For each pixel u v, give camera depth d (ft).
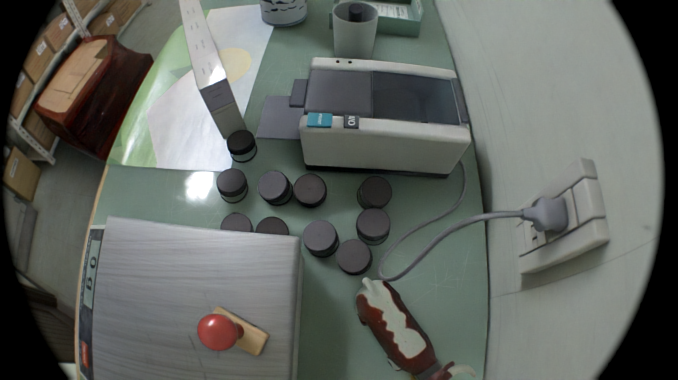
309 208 1.250
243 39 1.737
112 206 1.241
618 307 0.381
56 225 3.800
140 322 0.762
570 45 0.614
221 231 0.917
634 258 0.368
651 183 0.337
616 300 0.397
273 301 0.823
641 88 0.345
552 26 0.687
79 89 3.268
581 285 0.558
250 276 0.854
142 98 1.526
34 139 3.766
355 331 1.033
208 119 1.451
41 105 3.229
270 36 1.747
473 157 1.358
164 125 1.445
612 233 0.469
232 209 1.246
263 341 0.720
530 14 0.806
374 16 1.437
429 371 0.712
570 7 0.558
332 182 1.301
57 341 1.790
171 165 1.336
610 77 0.460
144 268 0.848
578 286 0.571
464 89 1.598
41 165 4.402
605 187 0.515
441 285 1.103
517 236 0.868
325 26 1.786
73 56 3.772
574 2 0.529
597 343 0.412
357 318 1.055
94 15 5.734
